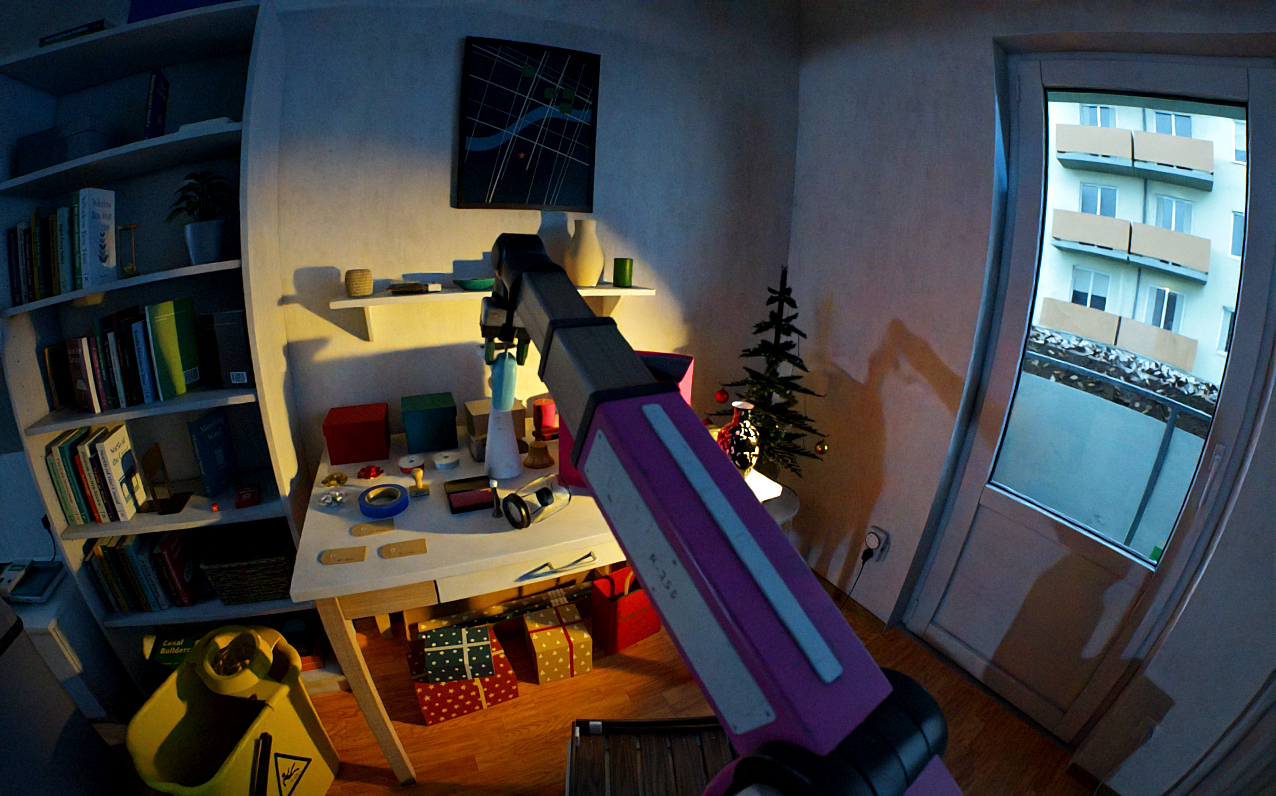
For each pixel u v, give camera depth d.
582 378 0.486
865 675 0.314
